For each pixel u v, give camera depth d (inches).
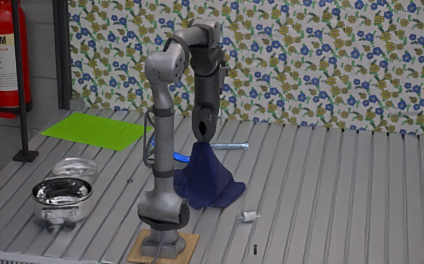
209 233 87.97
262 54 111.54
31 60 125.34
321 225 89.72
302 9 108.40
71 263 82.73
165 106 78.88
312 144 108.46
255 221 91.32
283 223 90.02
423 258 84.01
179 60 77.53
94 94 118.10
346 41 108.86
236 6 109.85
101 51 115.58
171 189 82.15
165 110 78.97
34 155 103.49
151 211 82.44
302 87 112.17
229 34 111.38
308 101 112.72
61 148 106.56
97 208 92.57
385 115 111.47
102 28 114.34
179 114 116.83
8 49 118.32
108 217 90.87
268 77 112.54
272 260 83.38
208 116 89.81
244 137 110.23
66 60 115.29
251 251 84.86
